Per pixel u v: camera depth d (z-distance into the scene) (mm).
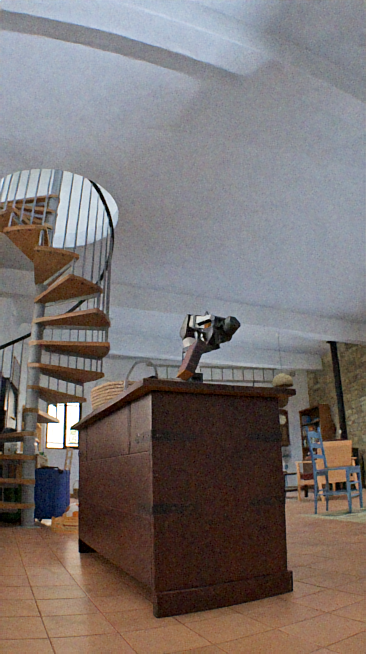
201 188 4049
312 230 4782
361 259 5439
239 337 8451
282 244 5090
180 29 2071
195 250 5204
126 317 7268
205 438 1420
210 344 1701
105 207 4075
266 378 10321
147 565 1248
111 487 1713
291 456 9484
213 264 5560
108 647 891
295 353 9615
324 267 5667
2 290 5298
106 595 1382
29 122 3080
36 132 3196
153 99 2962
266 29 2362
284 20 2285
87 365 9432
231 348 8940
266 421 1547
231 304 6724
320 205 4308
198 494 1342
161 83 2815
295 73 2367
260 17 2274
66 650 852
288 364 9427
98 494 1909
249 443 1486
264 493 1446
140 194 4110
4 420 4340
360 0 2072
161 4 2018
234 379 10122
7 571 1638
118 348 7918
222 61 2297
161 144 3446
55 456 8596
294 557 1960
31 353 3739
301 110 3062
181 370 1629
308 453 9706
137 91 2878
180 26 2051
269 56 2255
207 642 930
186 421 1410
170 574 1211
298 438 9975
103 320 3818
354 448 7806
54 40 2376
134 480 1449
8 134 3177
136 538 1368
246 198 4211
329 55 2531
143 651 874
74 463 8640
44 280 3924
